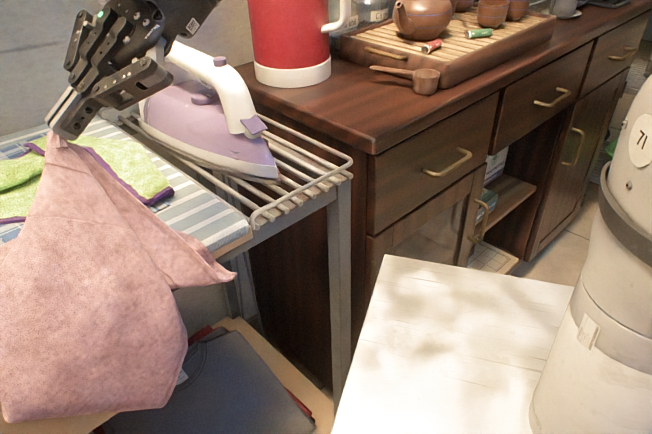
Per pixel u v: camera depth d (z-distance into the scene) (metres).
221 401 0.945
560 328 0.371
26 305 0.385
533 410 0.419
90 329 0.414
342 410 0.444
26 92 0.720
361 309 0.905
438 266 0.600
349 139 0.704
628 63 1.372
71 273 0.400
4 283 0.381
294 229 0.963
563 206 1.559
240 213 0.568
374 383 0.466
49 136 0.388
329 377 1.151
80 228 0.401
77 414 0.432
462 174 0.918
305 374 1.311
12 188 0.571
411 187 0.801
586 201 1.943
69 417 0.460
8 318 0.380
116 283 0.420
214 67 0.591
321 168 0.665
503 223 1.518
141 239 0.448
